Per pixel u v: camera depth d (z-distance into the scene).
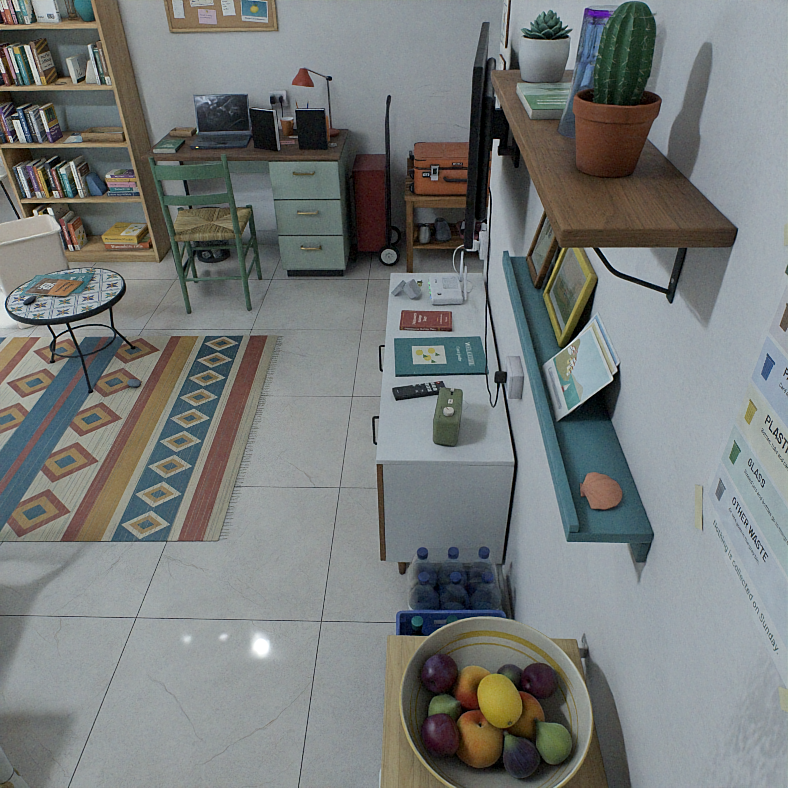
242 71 3.821
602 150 0.687
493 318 2.488
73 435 2.836
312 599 2.146
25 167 3.976
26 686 1.918
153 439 2.807
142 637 2.043
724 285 0.620
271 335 3.482
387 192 3.896
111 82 3.625
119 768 1.730
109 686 1.914
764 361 0.545
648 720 0.813
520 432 1.826
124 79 3.709
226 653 1.994
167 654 1.994
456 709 0.925
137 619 2.095
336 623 2.072
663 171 0.721
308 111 3.522
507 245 2.115
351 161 4.113
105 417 2.935
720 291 0.628
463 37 3.679
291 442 2.783
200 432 2.840
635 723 0.861
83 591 2.185
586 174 0.717
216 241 4.457
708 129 0.657
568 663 0.962
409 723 0.912
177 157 3.581
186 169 3.179
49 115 3.786
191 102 3.933
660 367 0.781
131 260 4.249
